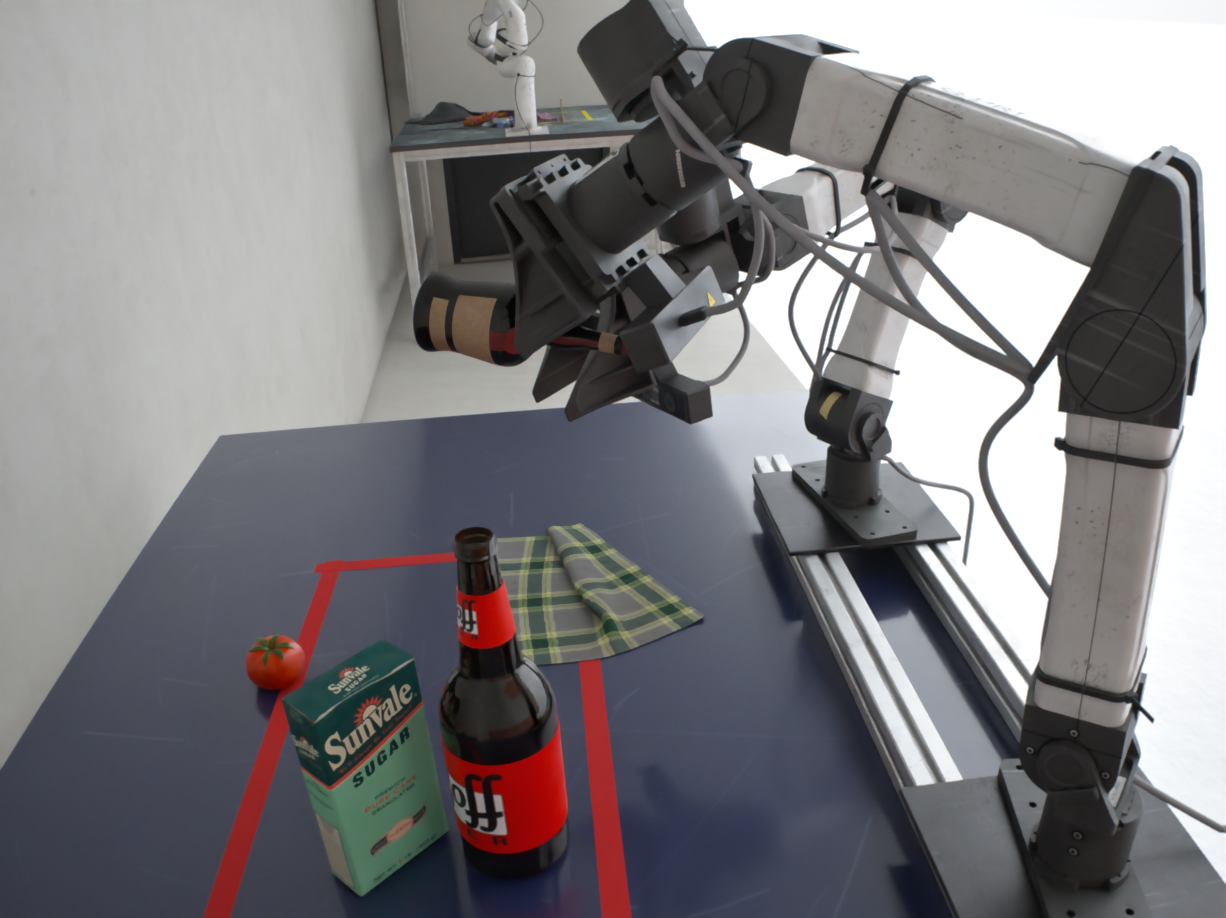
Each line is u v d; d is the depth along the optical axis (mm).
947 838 681
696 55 578
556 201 628
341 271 3514
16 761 855
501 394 3841
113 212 1466
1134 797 614
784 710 889
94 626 1056
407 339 4544
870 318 1035
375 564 1155
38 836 771
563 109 5174
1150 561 521
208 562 1175
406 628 1033
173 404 1682
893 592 1053
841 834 751
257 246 2347
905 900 689
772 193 910
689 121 549
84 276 1347
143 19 1628
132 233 1542
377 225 4595
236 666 982
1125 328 457
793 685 920
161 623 1058
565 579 1106
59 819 789
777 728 867
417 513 1267
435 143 4090
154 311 1621
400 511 1275
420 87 5156
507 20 3964
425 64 5106
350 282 3693
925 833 687
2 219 1115
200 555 1192
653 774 822
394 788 706
